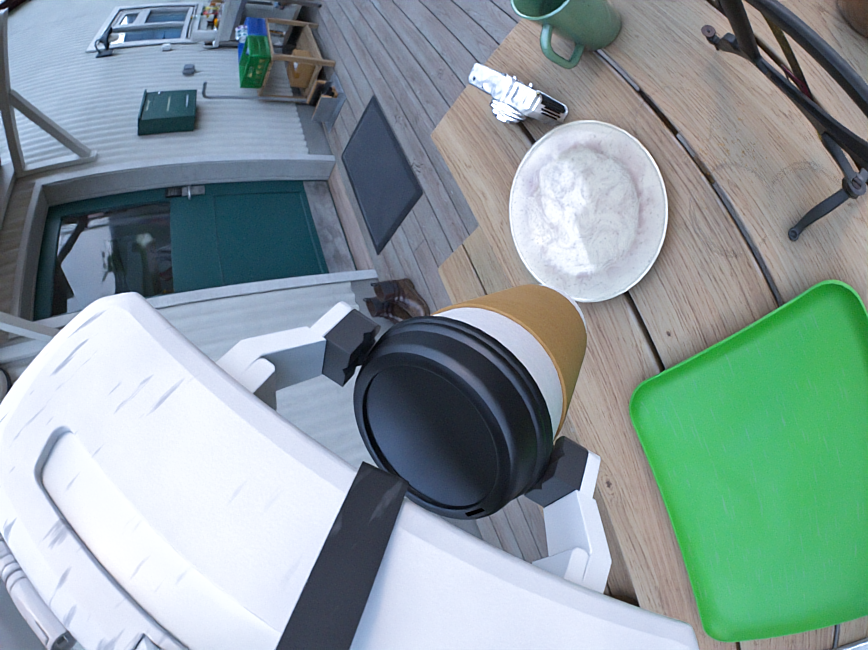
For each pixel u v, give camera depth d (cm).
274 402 10.2
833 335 19.5
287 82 258.4
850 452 18.1
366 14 187.8
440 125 52.5
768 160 21.6
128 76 175.1
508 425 9.0
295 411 166.0
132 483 5.4
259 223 214.7
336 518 6.5
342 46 216.8
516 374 9.5
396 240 200.0
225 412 7.2
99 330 7.0
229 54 236.7
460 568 6.8
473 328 10.0
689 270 30.3
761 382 25.6
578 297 38.8
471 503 10.6
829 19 10.5
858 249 16.6
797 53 15.2
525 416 9.3
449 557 6.9
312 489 6.9
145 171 165.4
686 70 24.7
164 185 183.4
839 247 18.2
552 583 7.1
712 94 23.7
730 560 27.7
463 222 158.8
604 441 40.7
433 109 159.0
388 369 10.8
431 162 168.2
